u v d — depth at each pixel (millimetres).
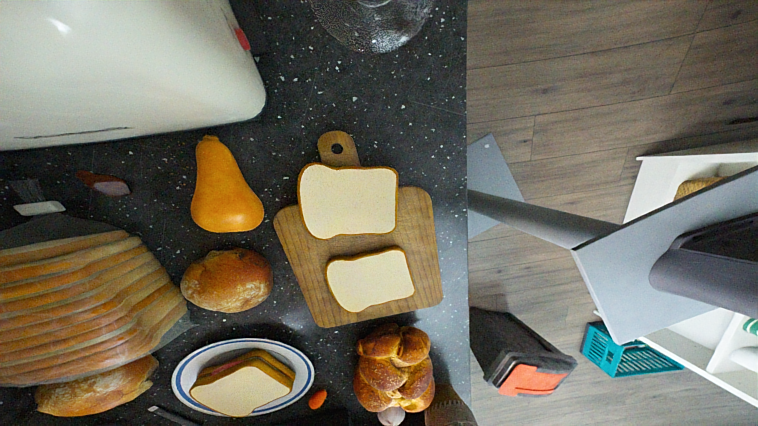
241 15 225
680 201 423
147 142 269
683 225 441
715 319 1372
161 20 113
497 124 1176
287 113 273
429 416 446
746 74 1245
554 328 1821
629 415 2410
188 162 281
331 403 479
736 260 398
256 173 294
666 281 463
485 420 2180
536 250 1511
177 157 277
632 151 1326
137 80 127
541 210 772
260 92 222
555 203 1393
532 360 1210
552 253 1536
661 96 1229
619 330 538
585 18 1058
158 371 393
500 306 1663
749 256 399
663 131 1303
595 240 434
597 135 1264
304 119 278
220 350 374
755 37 1186
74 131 197
